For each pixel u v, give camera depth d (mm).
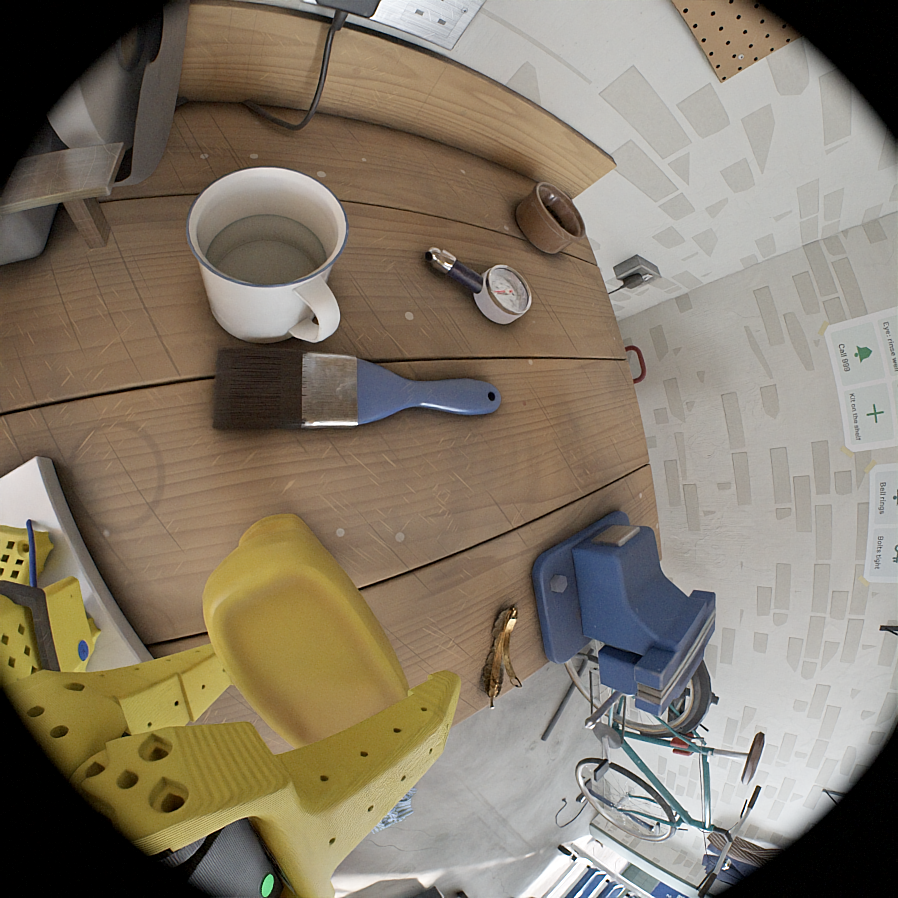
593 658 1506
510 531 286
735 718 906
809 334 689
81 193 63
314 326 187
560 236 342
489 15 165
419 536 237
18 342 94
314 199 155
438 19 148
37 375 104
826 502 695
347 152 245
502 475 287
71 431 117
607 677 273
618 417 409
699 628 234
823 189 365
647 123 307
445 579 242
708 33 139
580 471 348
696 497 1124
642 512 415
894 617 441
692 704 755
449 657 232
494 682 236
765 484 884
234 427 173
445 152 317
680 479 1180
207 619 55
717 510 1051
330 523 204
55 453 110
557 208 374
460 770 1071
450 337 278
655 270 775
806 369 719
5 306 85
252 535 123
